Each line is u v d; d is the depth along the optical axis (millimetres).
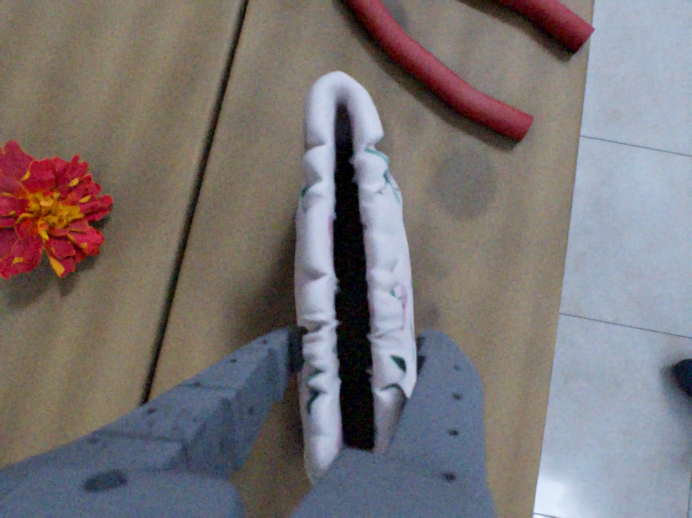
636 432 988
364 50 215
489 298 196
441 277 198
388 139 208
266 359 98
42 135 211
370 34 216
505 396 190
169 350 195
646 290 1036
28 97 215
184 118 212
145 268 201
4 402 193
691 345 1015
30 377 194
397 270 133
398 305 97
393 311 95
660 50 1128
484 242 200
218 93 216
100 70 216
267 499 185
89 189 194
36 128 212
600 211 1066
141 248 202
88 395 193
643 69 1120
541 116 209
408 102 211
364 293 196
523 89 211
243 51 216
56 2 222
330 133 103
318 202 100
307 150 108
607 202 1069
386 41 204
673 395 998
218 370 90
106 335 196
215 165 207
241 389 85
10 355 196
